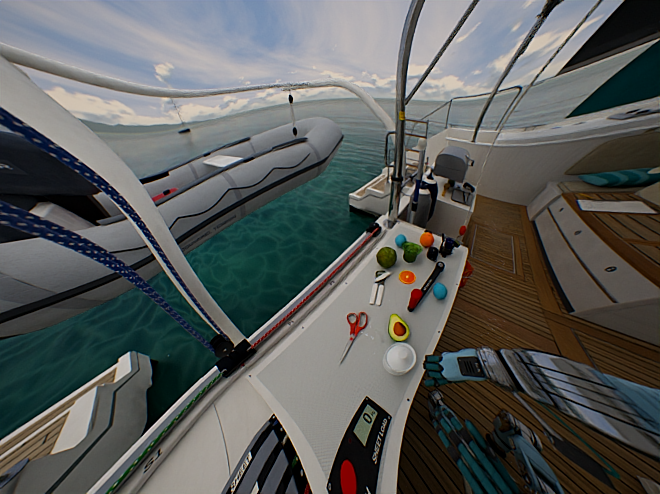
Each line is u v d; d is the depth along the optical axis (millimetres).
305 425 437
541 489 721
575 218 1753
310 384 525
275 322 711
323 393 499
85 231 860
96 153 497
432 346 574
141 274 944
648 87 2017
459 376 325
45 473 1117
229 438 461
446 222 1832
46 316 797
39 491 1087
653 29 1903
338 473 380
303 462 395
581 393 264
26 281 746
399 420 430
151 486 444
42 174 987
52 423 1392
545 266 1726
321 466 389
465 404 993
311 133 1998
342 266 936
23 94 492
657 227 1501
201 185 1213
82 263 796
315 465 391
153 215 524
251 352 601
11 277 737
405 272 850
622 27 1932
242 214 1437
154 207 542
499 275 1684
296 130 2339
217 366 549
